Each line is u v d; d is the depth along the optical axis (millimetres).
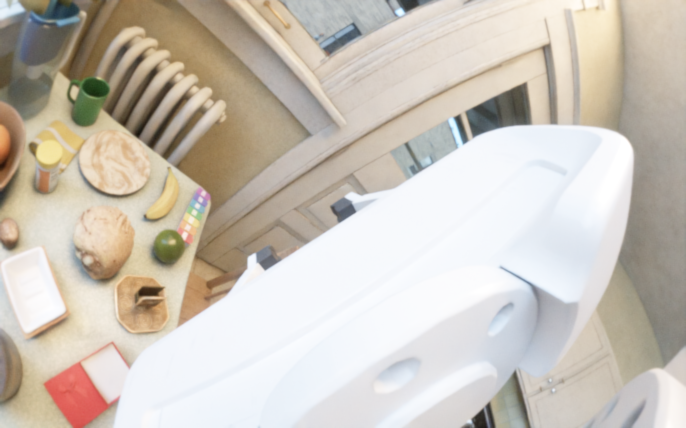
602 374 763
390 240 62
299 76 619
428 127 844
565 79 604
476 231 52
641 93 430
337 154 897
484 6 465
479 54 591
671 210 474
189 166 847
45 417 92
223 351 54
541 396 991
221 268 1415
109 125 396
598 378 771
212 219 1058
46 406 105
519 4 415
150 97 458
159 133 660
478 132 3256
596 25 365
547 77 640
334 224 1225
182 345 65
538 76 641
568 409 808
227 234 1185
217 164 865
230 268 1423
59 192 257
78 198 296
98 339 249
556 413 850
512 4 424
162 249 399
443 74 658
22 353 110
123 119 525
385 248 61
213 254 1300
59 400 127
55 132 243
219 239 1207
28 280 156
